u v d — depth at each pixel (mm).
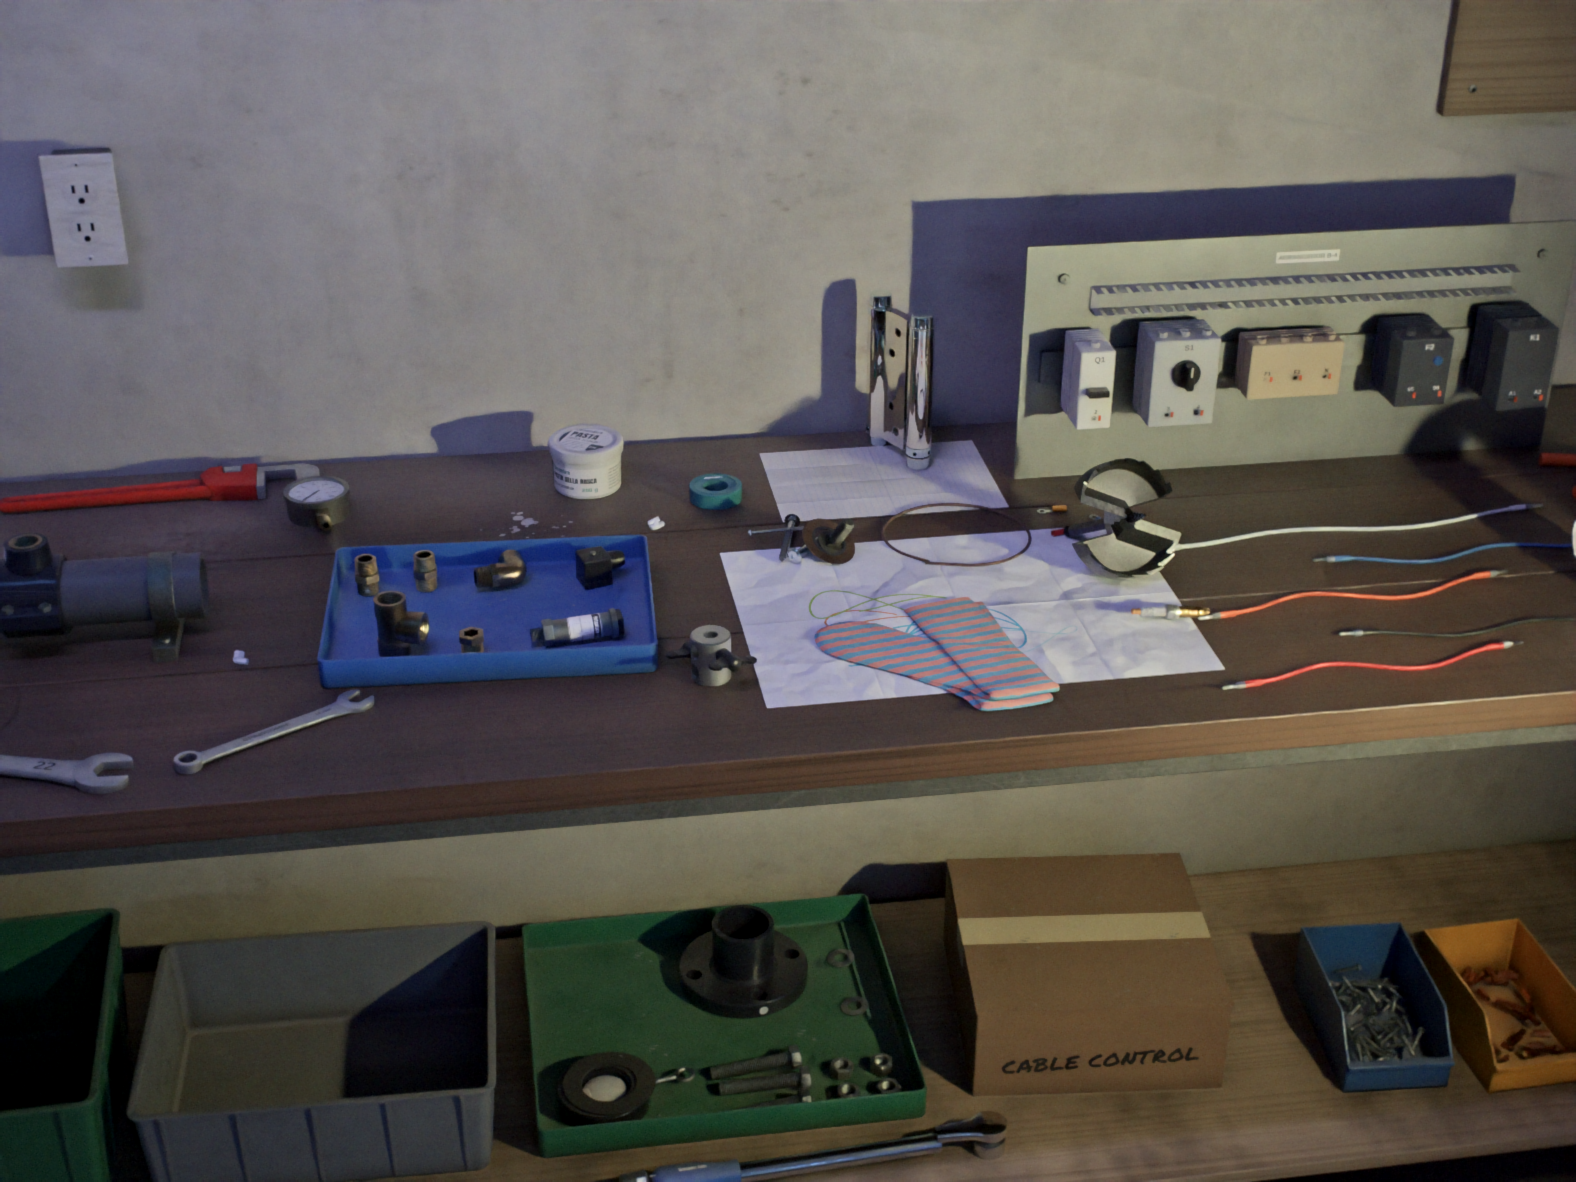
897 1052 2445
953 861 2569
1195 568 2130
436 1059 2427
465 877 2639
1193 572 2123
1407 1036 2474
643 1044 2454
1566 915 2683
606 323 2329
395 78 2170
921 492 2276
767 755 1827
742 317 2351
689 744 1841
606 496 2263
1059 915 2478
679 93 2224
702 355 2365
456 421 2355
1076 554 2153
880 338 2308
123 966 2620
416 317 2292
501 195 2244
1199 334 2198
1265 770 2759
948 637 1991
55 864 1795
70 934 2411
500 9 2154
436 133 2203
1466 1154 2330
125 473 2322
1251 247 2222
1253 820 2794
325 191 2212
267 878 2593
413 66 2167
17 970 2418
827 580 2101
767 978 2525
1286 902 2702
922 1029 2484
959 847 2738
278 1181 2247
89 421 2288
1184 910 2488
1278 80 2322
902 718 1881
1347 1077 2384
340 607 2042
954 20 2234
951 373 2423
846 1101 2324
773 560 2137
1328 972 2553
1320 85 2332
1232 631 2020
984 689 1904
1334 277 2240
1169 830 2779
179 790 1775
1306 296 2257
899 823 2705
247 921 2618
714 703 1900
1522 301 2303
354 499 2252
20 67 2107
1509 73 2341
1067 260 2196
